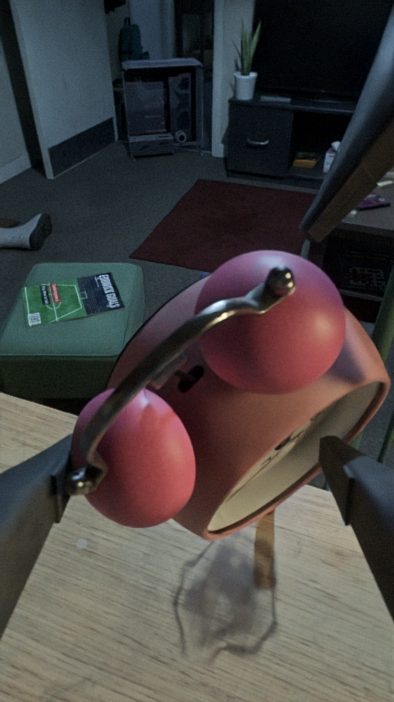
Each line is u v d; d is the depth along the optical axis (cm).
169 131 344.0
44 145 288.5
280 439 10.8
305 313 9.4
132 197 283.2
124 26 373.4
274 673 33.1
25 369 124.2
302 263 10.2
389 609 8.2
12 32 280.6
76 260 225.7
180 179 305.8
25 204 274.6
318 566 39.0
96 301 137.3
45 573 38.4
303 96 277.5
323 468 12.4
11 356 122.5
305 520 42.1
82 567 38.8
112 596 37.0
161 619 35.8
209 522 12.2
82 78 304.2
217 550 40.0
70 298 138.4
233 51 294.6
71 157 314.4
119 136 375.3
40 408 52.1
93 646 34.3
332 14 249.0
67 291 141.2
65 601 36.7
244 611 36.3
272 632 35.1
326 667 33.4
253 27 265.4
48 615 35.9
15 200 278.9
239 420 10.9
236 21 283.7
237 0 276.7
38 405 52.5
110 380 13.5
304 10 252.1
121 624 35.5
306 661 33.7
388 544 8.3
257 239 241.8
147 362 7.9
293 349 9.4
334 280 187.7
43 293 140.3
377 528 8.8
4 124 292.1
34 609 36.2
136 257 226.9
